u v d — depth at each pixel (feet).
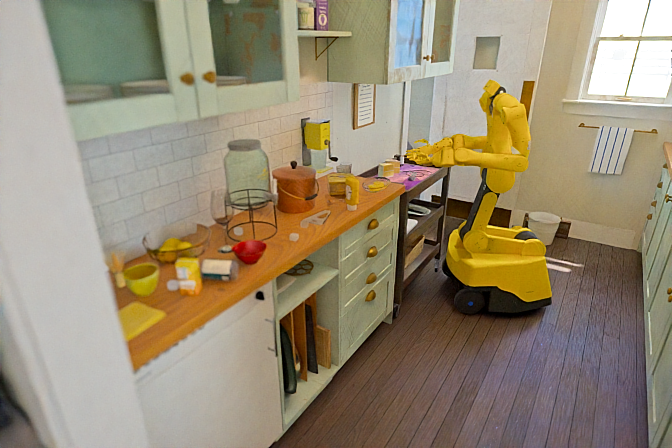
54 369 2.318
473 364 7.475
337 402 6.705
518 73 11.125
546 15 10.353
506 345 7.936
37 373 2.265
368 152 9.209
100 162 4.316
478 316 8.775
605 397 6.768
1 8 1.790
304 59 6.717
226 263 4.348
